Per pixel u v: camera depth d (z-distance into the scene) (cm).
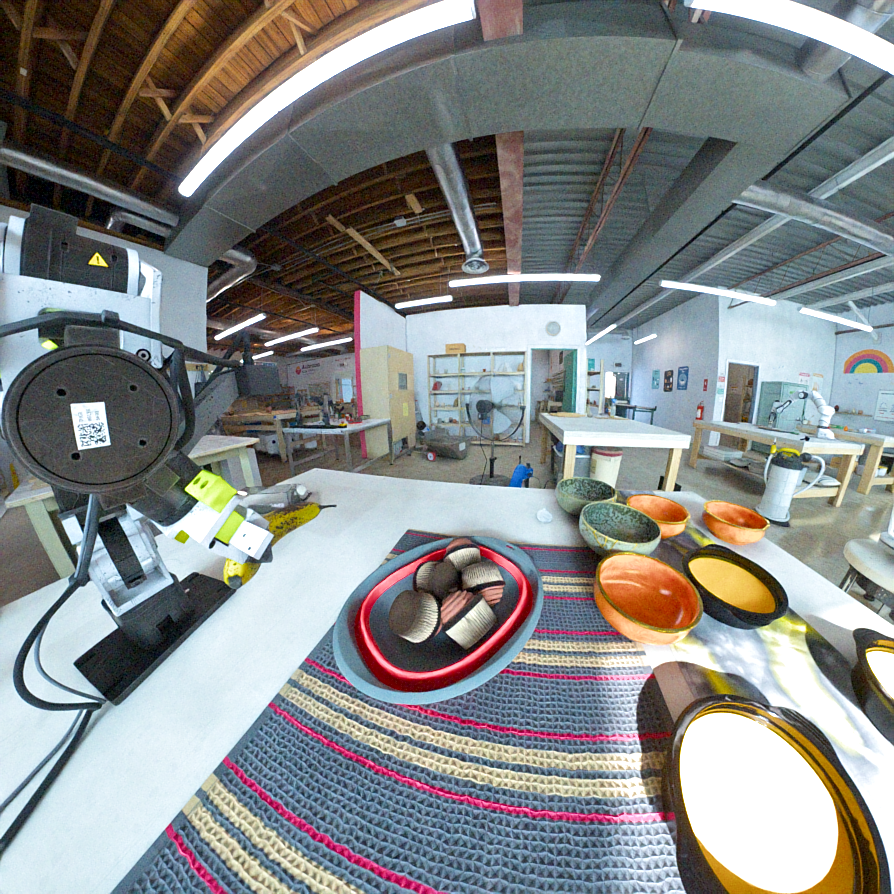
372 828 6.1
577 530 46.8
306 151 86.7
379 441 368.2
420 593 24.6
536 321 433.5
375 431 366.1
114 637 11.3
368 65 52.2
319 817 6.0
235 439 126.9
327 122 71.4
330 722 13.1
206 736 8.4
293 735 11.2
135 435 5.4
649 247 181.9
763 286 259.3
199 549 33.2
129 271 6.2
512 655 18.8
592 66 43.3
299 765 9.0
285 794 6.8
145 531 15.9
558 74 50.4
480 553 37.8
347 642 19.5
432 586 26.6
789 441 130.7
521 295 544.1
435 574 27.9
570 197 208.2
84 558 8.5
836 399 248.0
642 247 187.6
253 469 210.4
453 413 516.0
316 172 105.0
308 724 12.5
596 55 38.1
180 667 13.0
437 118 79.5
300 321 497.4
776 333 289.9
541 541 44.2
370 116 73.3
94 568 9.5
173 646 14.4
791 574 20.4
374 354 338.5
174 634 15.6
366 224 218.2
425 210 222.7
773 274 214.4
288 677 16.5
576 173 169.2
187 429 11.2
